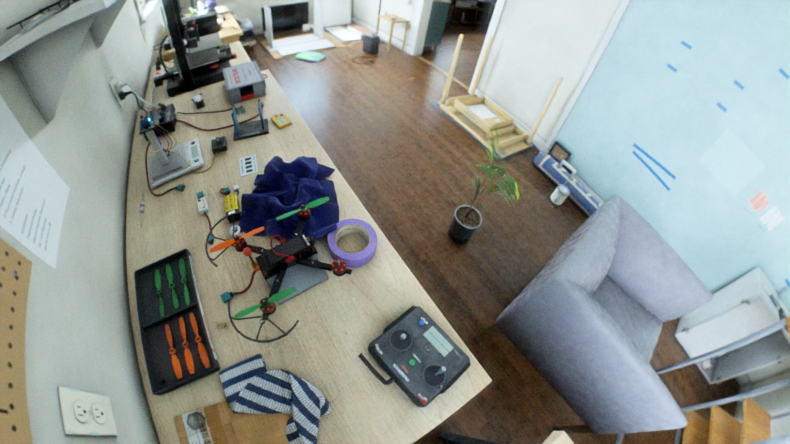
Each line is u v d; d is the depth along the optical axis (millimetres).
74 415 189
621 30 1322
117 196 585
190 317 480
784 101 629
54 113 310
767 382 913
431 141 2197
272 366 468
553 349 827
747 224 1028
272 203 648
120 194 607
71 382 217
